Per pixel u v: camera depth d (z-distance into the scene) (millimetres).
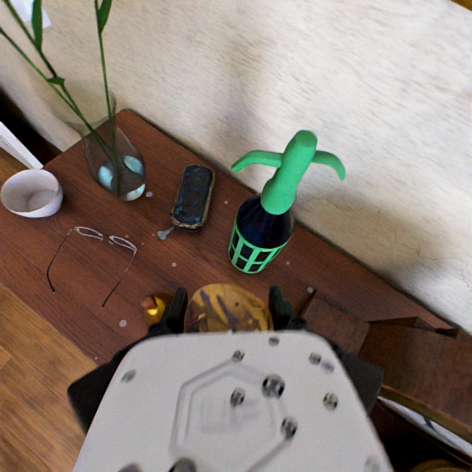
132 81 555
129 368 100
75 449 1068
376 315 510
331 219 518
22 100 1164
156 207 534
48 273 455
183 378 94
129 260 484
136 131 602
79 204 513
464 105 257
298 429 76
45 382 1139
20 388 1119
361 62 280
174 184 561
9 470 1015
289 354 106
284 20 292
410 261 476
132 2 396
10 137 1140
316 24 277
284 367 99
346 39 272
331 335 427
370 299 521
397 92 282
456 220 358
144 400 86
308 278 520
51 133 1315
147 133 604
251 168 544
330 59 296
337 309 452
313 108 355
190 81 453
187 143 617
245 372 96
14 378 1129
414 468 340
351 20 257
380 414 443
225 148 544
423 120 288
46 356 1176
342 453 71
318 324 440
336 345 135
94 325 434
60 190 474
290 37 302
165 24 392
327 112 347
